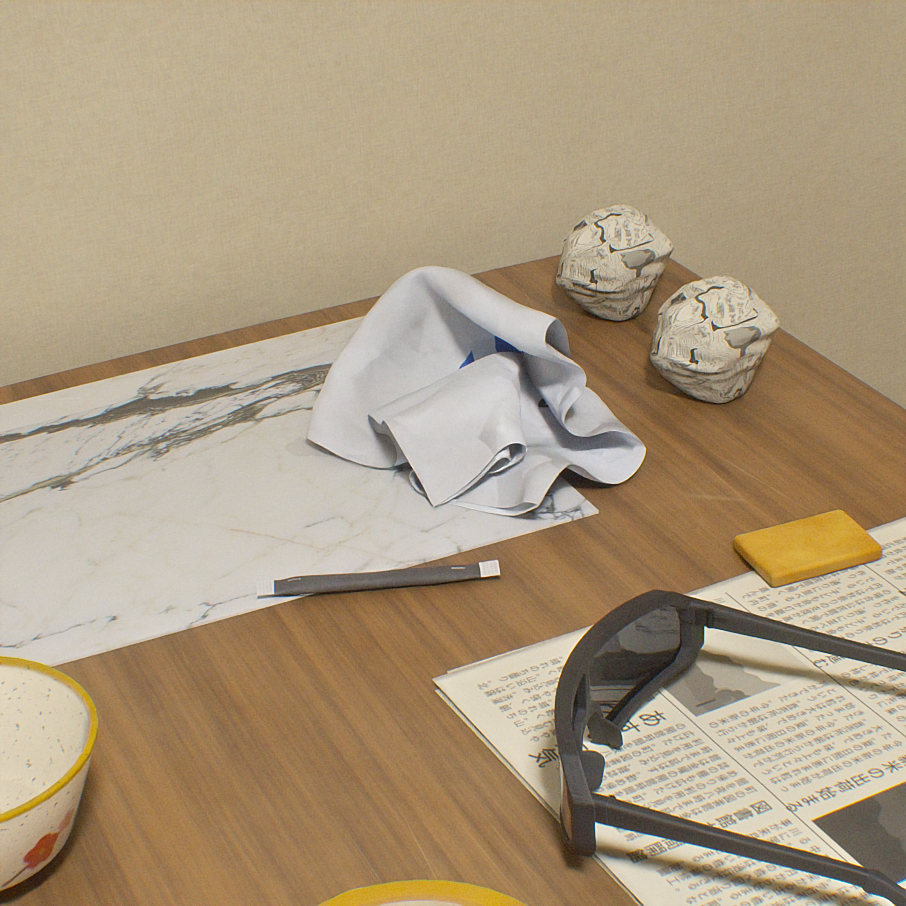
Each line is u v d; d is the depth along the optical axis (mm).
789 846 758
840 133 1383
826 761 803
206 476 1059
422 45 1233
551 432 1074
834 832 763
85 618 942
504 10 1245
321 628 924
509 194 1299
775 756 809
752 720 833
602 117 1303
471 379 1034
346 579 946
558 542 977
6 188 1163
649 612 823
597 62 1286
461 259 1304
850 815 771
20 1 1121
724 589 924
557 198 1314
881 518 974
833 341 1452
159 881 770
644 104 1312
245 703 875
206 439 1097
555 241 1326
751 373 1089
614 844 768
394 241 1279
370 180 1256
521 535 986
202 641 921
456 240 1297
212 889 764
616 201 1333
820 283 1427
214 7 1170
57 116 1158
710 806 784
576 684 774
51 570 984
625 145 1319
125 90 1168
